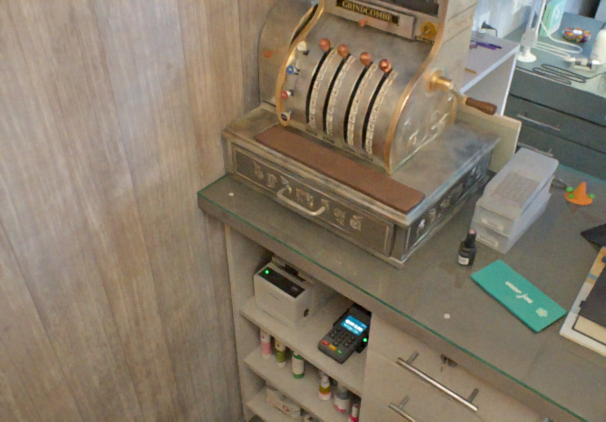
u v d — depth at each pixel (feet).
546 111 7.290
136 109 3.573
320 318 5.192
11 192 3.147
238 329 5.450
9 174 3.094
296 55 3.933
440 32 3.523
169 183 4.067
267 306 5.166
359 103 3.674
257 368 5.680
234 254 4.866
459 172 3.859
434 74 3.631
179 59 3.673
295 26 3.952
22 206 3.235
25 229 3.312
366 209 3.643
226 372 5.820
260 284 5.039
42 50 2.952
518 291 3.570
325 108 3.867
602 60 7.305
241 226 4.147
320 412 5.329
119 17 3.216
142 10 3.313
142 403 4.914
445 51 3.638
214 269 4.920
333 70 3.782
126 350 4.459
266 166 4.061
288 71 3.861
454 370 3.622
